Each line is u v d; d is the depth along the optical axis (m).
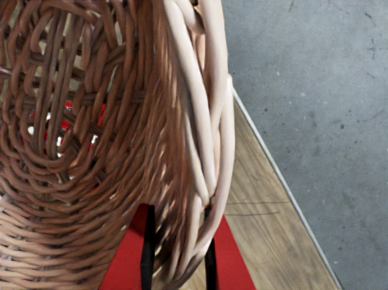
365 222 1.341
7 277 0.215
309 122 1.295
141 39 0.152
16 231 0.221
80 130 0.186
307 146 1.306
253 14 1.250
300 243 0.412
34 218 0.228
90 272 0.194
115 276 0.107
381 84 1.275
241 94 1.286
